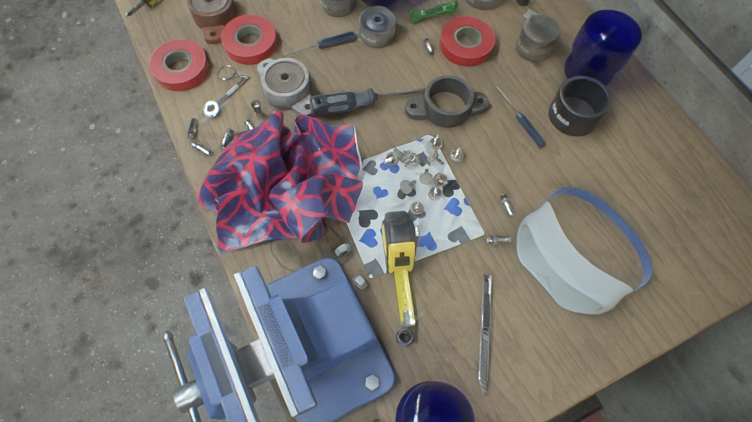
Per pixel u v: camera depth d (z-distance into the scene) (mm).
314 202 633
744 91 711
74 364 1521
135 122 1864
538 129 777
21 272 1634
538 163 754
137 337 1554
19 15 2066
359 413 614
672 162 756
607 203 728
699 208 726
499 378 631
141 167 1790
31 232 1689
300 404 490
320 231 673
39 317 1576
